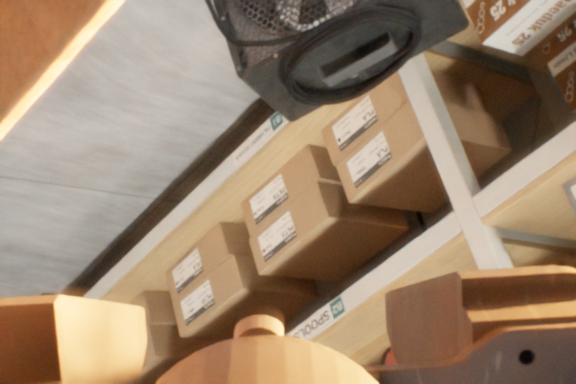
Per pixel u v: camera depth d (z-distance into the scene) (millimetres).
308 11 1448
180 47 1819
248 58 1429
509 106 2022
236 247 2094
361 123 1831
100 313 252
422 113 1627
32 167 2014
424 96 1629
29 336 220
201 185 2049
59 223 2223
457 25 1456
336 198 1911
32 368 222
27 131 1909
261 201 2014
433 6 1402
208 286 2111
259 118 2082
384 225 1960
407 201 1898
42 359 221
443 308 236
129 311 276
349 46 1427
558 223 1582
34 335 220
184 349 2272
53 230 2241
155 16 1730
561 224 1589
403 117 1753
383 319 1735
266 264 1982
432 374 208
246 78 1424
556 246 1690
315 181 1908
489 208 1505
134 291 2278
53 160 2013
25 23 132
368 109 1823
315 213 1893
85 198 2164
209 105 1995
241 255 2082
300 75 1454
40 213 2167
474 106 1864
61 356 223
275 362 183
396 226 1980
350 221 1905
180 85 1915
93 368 246
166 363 2263
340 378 184
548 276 219
